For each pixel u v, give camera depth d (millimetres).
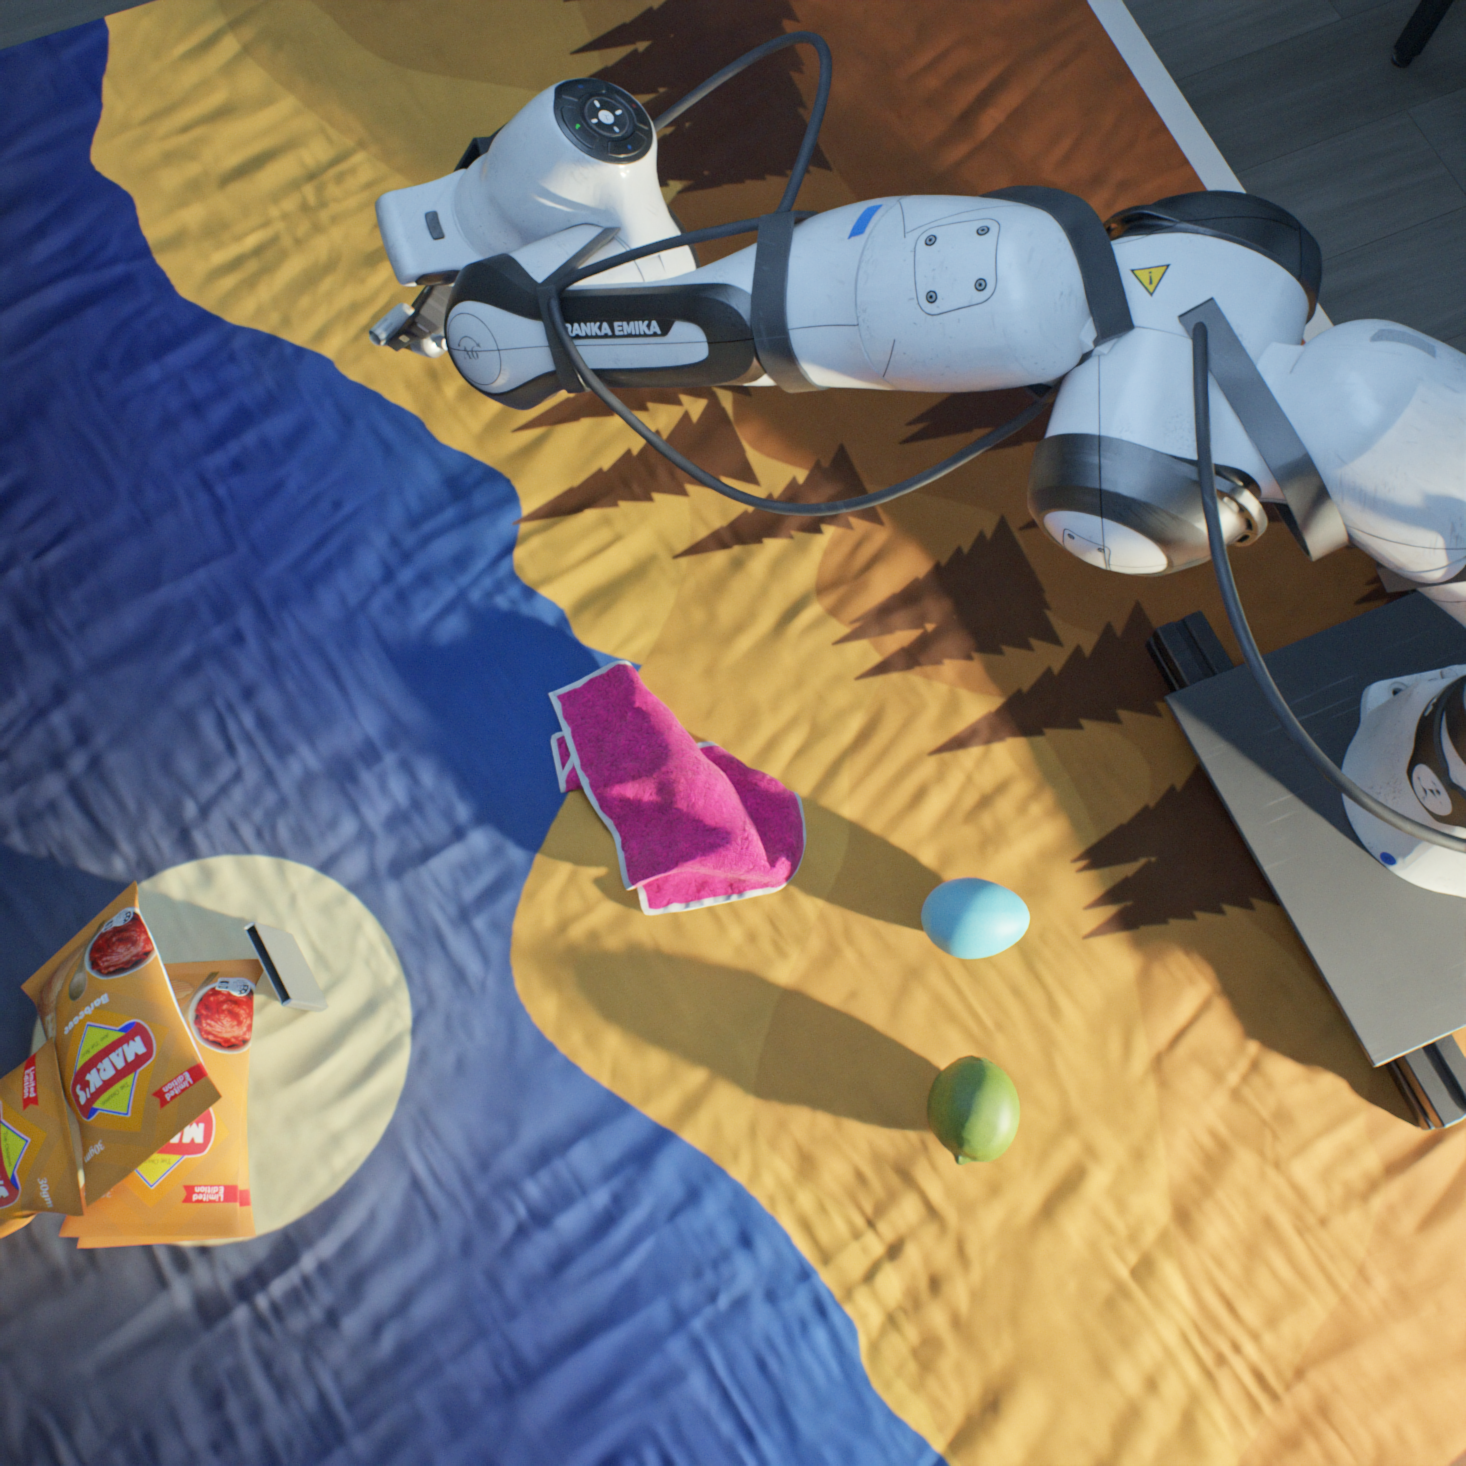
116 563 1398
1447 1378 1171
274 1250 1203
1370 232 2480
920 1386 1169
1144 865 1301
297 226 1519
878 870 1300
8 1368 1178
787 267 952
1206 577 1388
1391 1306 1187
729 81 1575
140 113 1564
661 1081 1243
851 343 944
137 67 1583
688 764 1292
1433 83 2575
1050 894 1293
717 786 1288
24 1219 1137
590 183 1089
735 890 1290
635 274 1104
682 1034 1256
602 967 1274
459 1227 1208
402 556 1399
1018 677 1357
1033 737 1339
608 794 1297
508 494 1420
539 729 1343
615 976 1271
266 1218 1211
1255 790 1275
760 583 1389
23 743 1342
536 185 1103
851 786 1325
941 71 1578
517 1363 1176
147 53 1589
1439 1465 1152
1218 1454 1154
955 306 888
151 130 1557
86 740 1342
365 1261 1200
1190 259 897
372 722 1346
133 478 1427
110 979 1143
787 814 1297
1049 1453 1154
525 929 1285
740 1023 1258
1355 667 1310
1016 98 1566
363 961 1277
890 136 1551
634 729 1315
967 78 1574
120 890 1298
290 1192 1217
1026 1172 1219
